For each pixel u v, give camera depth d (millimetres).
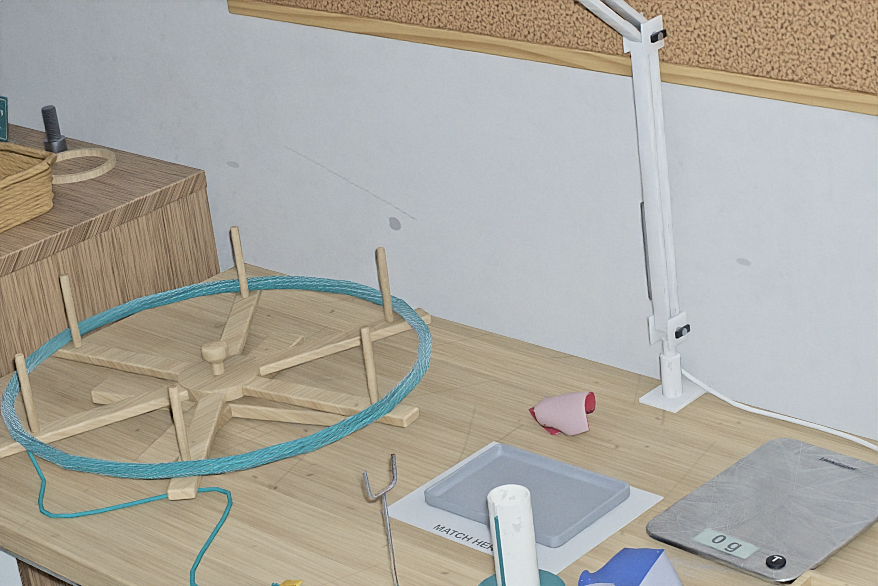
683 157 2044
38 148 2745
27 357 2250
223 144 2572
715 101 1988
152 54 2606
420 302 2417
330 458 2071
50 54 2769
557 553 1846
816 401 2042
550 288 2252
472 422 2110
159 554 1929
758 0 1886
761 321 2053
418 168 2330
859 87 1844
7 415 2116
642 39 1929
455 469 2017
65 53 2743
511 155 2216
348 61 2345
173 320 2449
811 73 1875
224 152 2577
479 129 2236
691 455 1991
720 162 2013
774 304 2033
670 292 2062
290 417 2143
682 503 1871
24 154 2530
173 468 1967
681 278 2108
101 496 2051
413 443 2081
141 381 2249
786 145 1947
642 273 2144
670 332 2060
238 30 2465
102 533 1980
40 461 2139
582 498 1926
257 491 2023
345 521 1947
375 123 2353
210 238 2620
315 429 2136
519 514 1631
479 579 1822
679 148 2043
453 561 1856
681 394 2102
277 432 2139
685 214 2071
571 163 2157
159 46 2589
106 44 2669
